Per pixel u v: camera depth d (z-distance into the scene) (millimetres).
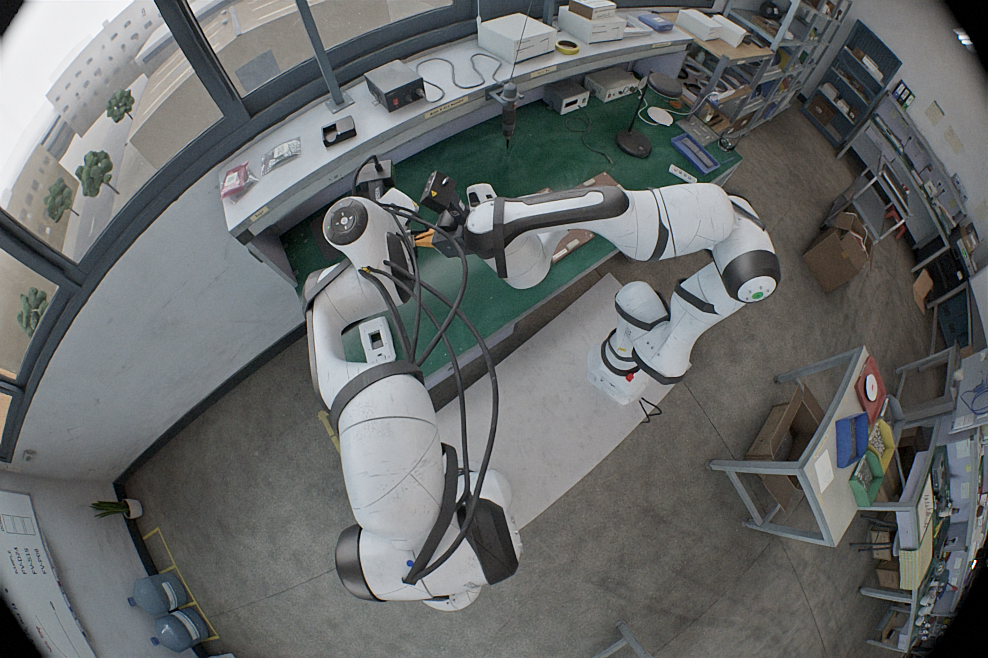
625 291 756
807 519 1293
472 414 1029
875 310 1735
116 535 1043
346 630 1226
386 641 1215
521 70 819
